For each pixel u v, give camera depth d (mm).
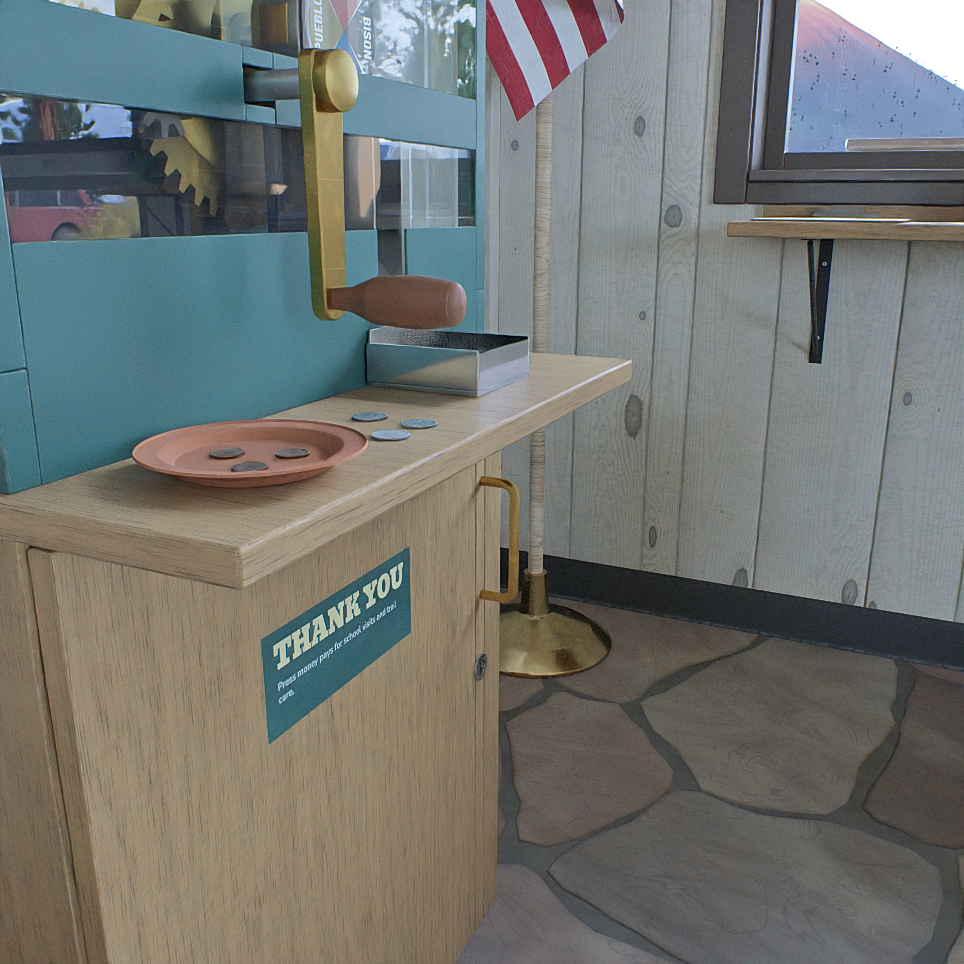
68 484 476
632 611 2122
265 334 621
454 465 563
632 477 2048
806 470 1885
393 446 555
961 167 1741
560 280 2005
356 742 756
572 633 1900
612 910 1213
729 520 1980
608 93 1863
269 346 626
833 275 1771
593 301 1985
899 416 1784
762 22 1710
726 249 1843
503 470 2181
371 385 736
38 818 517
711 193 1828
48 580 465
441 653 881
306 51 550
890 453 1808
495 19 1585
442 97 795
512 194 2002
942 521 1798
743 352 1879
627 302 1955
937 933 1175
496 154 1976
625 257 1932
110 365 505
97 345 495
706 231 1850
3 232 436
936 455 1773
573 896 1242
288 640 651
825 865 1297
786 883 1262
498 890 1249
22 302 450
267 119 595
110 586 496
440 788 917
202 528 412
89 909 524
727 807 1425
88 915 526
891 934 1170
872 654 1913
